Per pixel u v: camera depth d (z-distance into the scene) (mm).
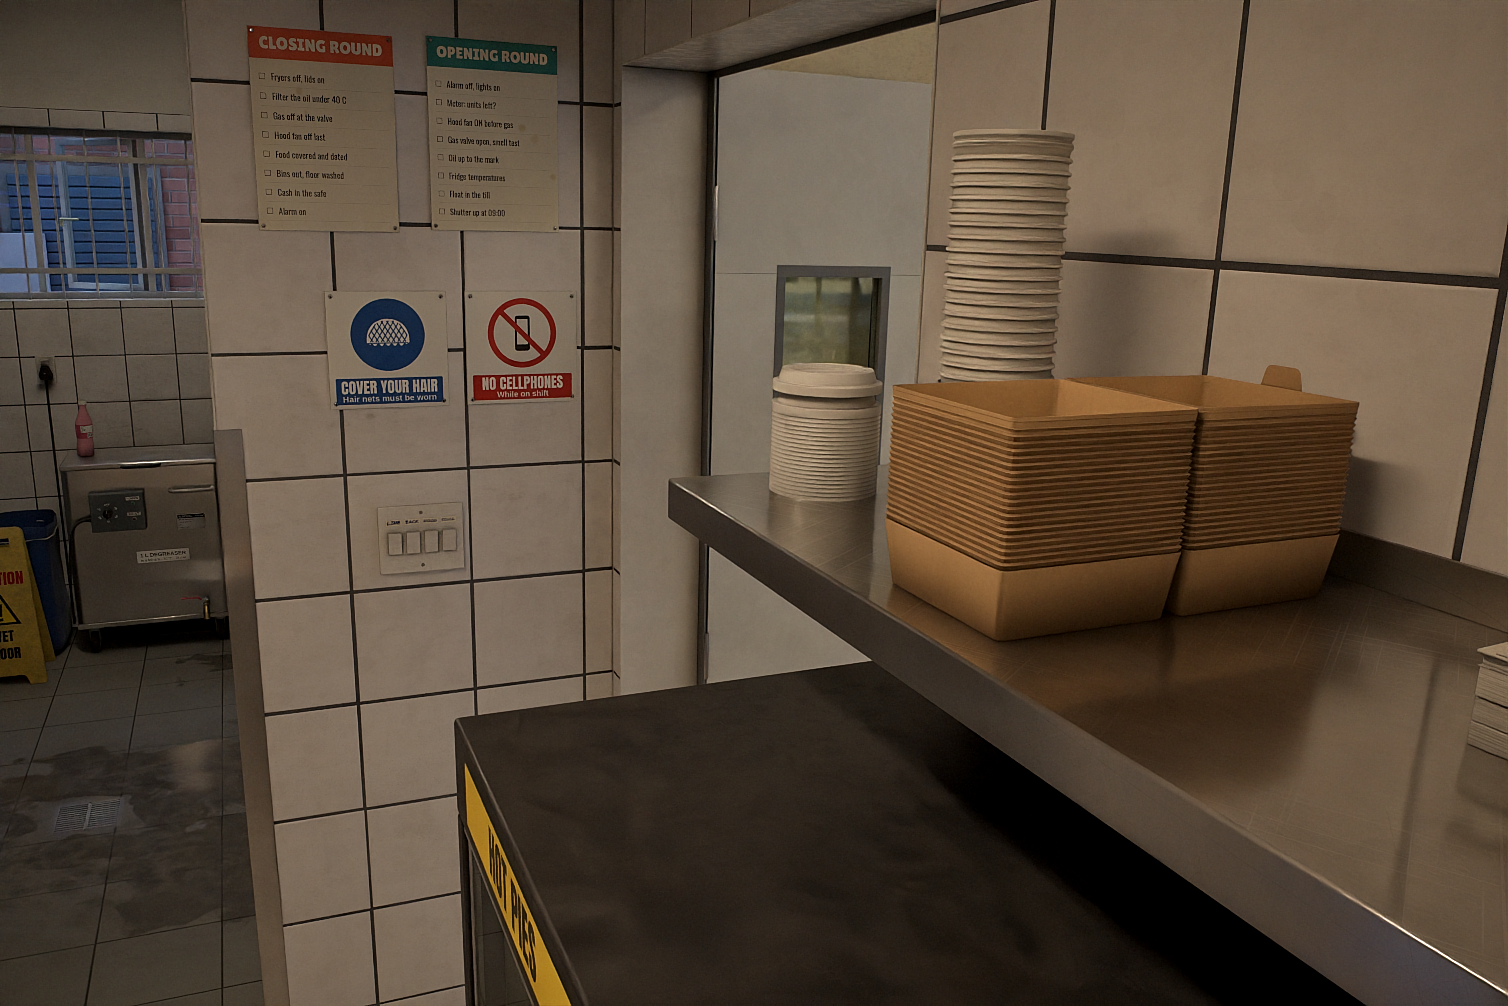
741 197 1997
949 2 1040
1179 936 635
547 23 1875
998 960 611
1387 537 676
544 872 682
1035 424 547
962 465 584
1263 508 621
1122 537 586
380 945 2135
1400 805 418
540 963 653
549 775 801
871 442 864
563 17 1883
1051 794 794
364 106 1793
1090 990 588
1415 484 657
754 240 2025
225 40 1700
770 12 1374
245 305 1795
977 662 548
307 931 2072
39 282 4885
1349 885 366
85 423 4776
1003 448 552
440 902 2164
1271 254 737
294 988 2087
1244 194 753
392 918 2132
